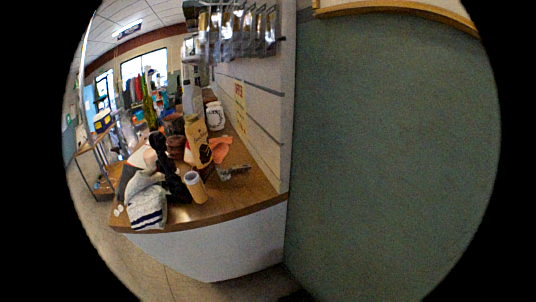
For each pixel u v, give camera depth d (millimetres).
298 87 260
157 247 225
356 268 177
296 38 230
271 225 422
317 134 242
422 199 91
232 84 591
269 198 356
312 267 353
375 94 138
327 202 247
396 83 111
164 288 266
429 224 73
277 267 742
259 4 201
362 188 174
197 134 338
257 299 466
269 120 324
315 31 188
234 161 489
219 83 983
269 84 290
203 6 251
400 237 109
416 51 79
